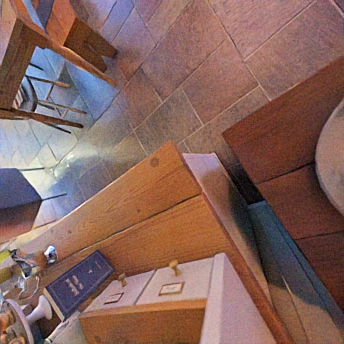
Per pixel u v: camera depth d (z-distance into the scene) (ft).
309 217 0.981
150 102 4.392
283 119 0.974
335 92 0.866
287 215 1.029
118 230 1.462
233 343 0.604
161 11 3.921
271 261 1.714
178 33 3.788
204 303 0.722
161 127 4.327
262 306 0.938
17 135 8.454
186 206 1.080
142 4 4.131
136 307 0.959
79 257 1.830
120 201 1.401
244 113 3.330
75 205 6.919
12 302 2.040
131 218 1.361
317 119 0.909
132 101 4.688
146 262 1.338
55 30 3.666
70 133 6.351
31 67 6.923
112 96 5.038
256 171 1.073
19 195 5.846
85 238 1.732
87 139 5.937
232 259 0.979
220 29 3.371
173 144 1.090
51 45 3.265
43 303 2.324
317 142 0.920
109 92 5.075
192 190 1.041
